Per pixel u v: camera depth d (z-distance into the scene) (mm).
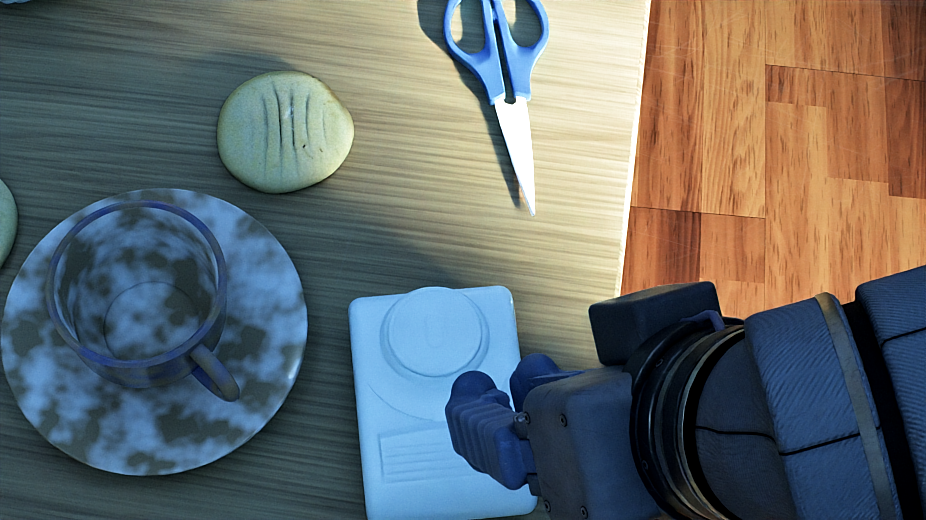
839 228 1699
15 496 797
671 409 515
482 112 892
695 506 520
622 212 869
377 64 903
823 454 429
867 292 455
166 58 903
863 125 1751
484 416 623
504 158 881
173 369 769
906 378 429
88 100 891
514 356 801
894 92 1770
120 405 809
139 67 900
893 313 442
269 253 836
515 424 579
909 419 427
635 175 1719
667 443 517
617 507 532
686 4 1809
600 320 574
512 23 916
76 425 798
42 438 810
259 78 885
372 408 785
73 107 889
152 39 908
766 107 1757
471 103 894
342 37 910
